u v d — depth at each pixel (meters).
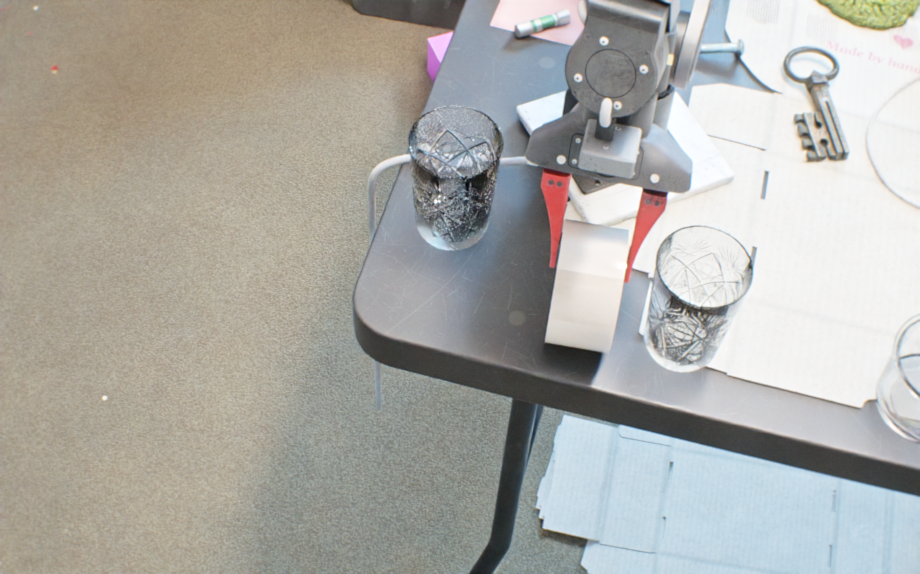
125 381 1.820
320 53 2.175
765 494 1.753
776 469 1.774
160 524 1.704
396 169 2.044
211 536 1.698
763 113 1.148
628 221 1.075
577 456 1.775
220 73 2.144
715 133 1.132
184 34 2.192
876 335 1.024
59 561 1.665
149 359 1.841
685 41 0.974
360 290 1.032
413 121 2.100
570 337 0.961
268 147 2.060
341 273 1.934
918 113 1.160
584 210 1.068
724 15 1.219
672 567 1.690
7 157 2.034
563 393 1.007
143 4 2.231
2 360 1.829
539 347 1.010
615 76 0.803
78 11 2.220
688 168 0.908
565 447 1.782
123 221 1.972
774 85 1.168
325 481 1.750
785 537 1.718
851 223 1.085
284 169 2.037
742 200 1.093
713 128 1.135
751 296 1.040
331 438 1.786
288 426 1.793
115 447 1.762
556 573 1.691
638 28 0.784
